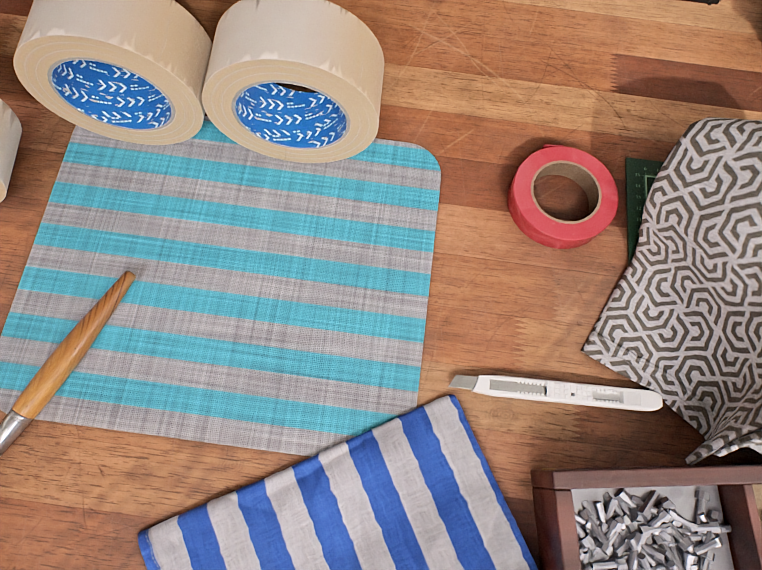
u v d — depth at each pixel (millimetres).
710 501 364
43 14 340
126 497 364
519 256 426
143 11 348
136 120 425
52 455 371
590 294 419
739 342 364
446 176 445
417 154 449
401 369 395
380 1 498
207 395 385
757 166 333
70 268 410
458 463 373
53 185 431
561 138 460
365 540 357
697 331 393
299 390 388
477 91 472
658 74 484
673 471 338
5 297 403
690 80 483
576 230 414
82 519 359
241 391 386
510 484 375
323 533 358
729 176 343
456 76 476
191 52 373
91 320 380
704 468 339
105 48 338
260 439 377
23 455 370
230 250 418
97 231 419
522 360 401
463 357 400
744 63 490
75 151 439
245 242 420
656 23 501
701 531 354
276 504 360
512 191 426
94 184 431
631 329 404
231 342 397
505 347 404
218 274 412
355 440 372
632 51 490
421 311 408
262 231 424
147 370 388
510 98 471
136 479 368
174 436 375
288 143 422
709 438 358
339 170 442
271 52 331
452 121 462
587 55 487
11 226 420
